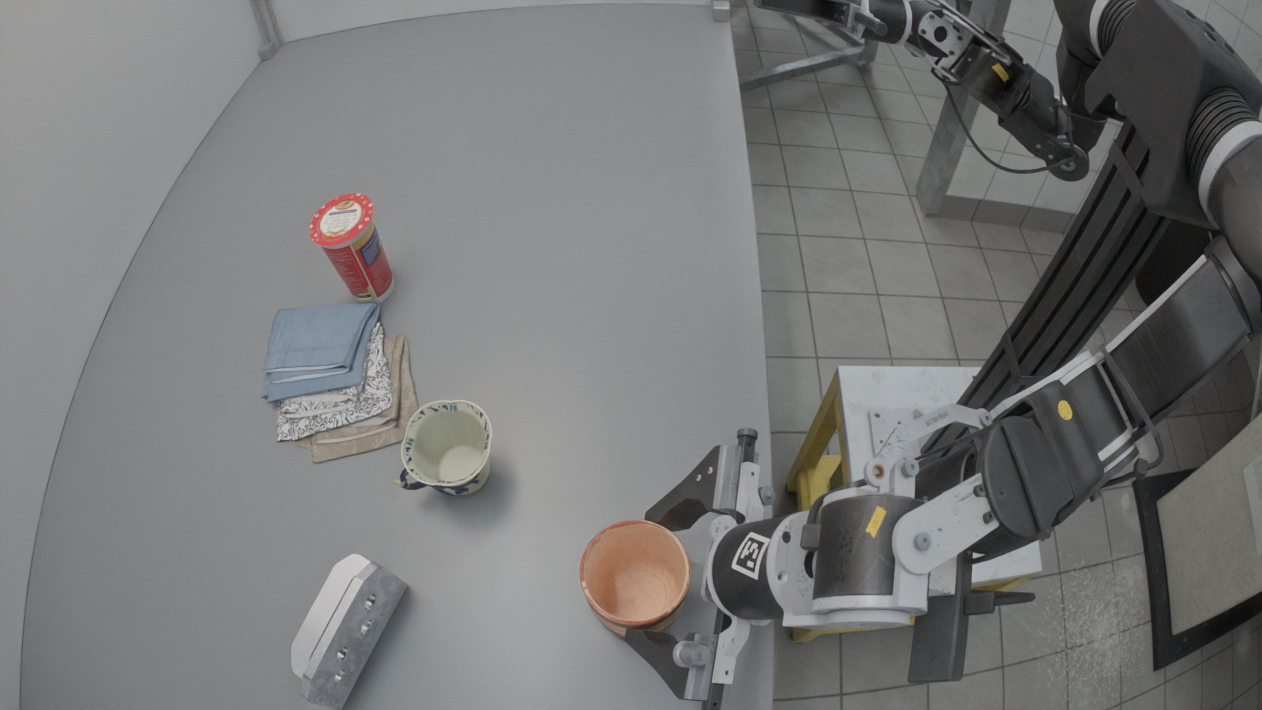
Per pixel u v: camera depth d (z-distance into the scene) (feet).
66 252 1.895
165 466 1.830
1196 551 3.309
